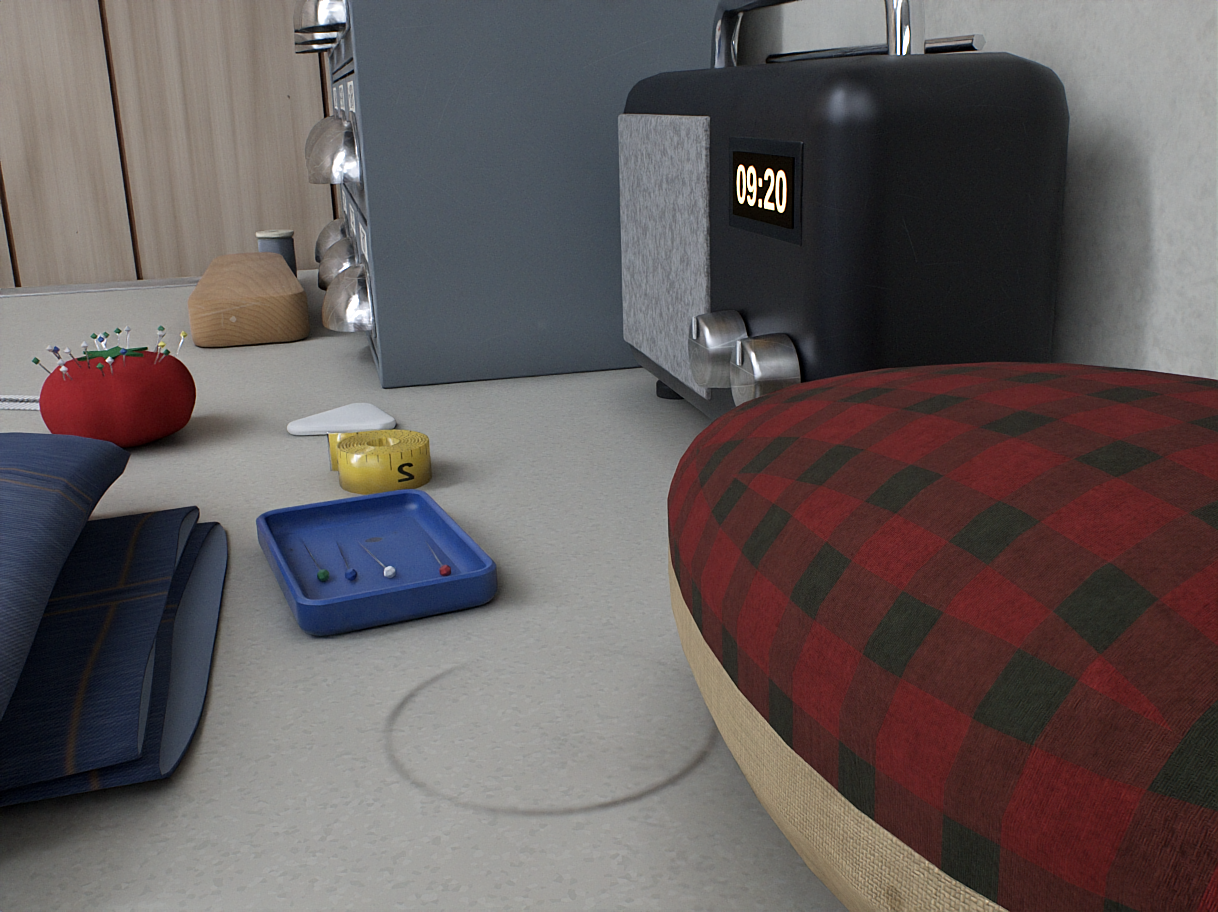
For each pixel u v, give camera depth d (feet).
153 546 1.236
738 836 0.810
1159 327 1.235
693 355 1.451
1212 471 0.562
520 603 1.193
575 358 2.160
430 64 1.967
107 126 3.452
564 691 1.015
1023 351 1.249
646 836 0.813
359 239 2.523
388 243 2.028
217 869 0.792
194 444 1.788
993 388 0.725
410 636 1.127
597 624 1.141
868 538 0.618
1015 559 0.550
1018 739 0.500
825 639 0.606
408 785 0.883
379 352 2.075
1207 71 1.136
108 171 3.485
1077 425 0.633
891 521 0.618
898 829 0.556
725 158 1.430
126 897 0.767
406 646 1.107
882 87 1.149
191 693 1.017
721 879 0.767
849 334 1.209
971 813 0.512
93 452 1.254
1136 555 0.522
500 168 2.039
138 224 3.542
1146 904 0.458
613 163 2.082
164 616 1.135
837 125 1.160
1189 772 0.457
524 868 0.784
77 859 0.807
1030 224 1.211
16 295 3.258
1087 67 1.307
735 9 1.711
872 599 0.591
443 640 1.117
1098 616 0.507
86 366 1.733
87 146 3.454
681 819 0.831
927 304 1.208
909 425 0.696
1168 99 1.190
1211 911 0.443
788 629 0.637
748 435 0.830
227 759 0.925
